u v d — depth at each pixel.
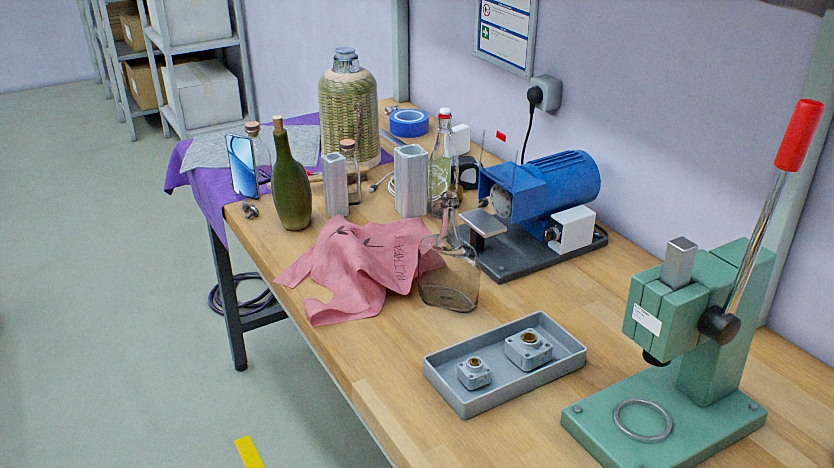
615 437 1.063
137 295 2.904
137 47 4.032
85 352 2.606
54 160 3.990
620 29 1.464
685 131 1.389
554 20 1.631
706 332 0.944
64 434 2.270
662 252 1.531
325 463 2.167
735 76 1.259
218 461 2.175
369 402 1.174
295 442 2.238
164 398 2.405
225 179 1.861
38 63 4.930
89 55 5.072
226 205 1.744
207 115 3.857
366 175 1.848
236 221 1.678
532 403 1.171
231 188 1.818
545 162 1.513
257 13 3.480
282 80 3.425
